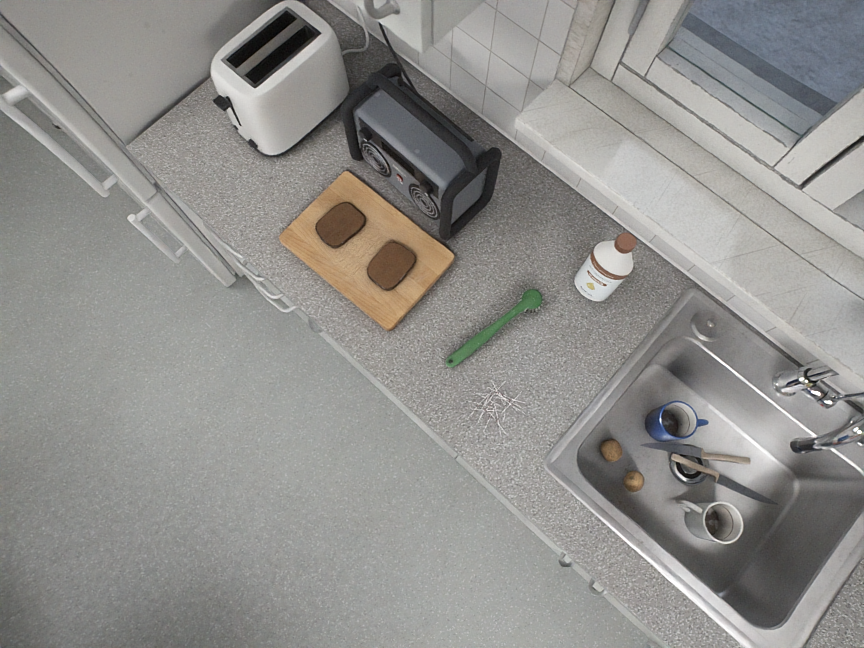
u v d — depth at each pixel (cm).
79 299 213.5
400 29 69.2
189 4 120.0
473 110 130.9
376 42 136.4
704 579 119.7
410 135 108.0
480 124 130.3
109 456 197.6
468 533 191.7
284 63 111.6
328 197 122.4
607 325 117.2
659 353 125.7
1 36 101.0
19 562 188.3
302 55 112.2
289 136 123.3
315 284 119.2
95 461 197.1
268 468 197.0
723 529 119.5
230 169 126.5
